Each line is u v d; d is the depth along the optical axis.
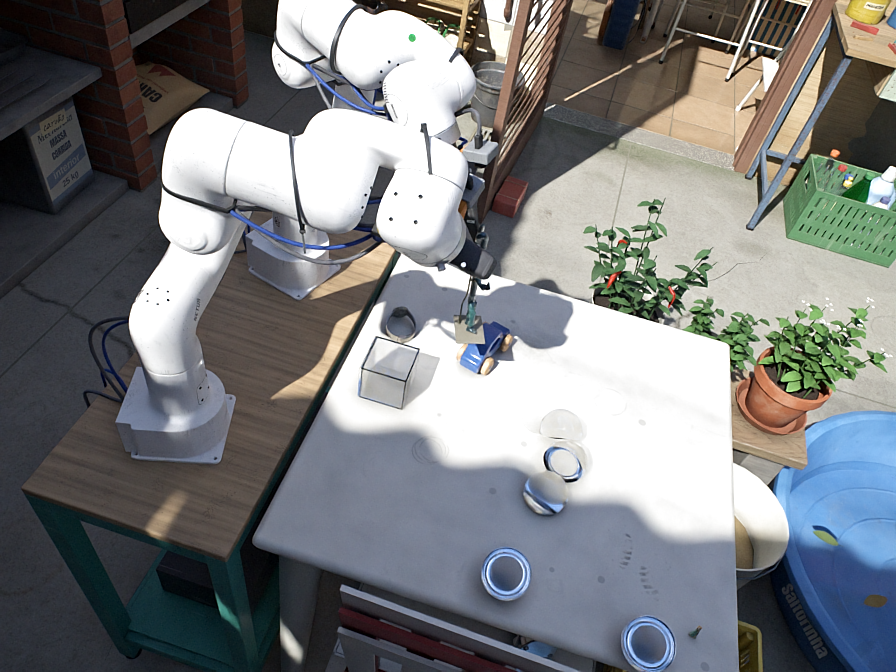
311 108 3.090
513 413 1.173
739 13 4.807
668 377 1.287
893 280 2.846
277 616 1.430
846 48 2.382
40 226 2.246
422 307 1.317
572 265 2.596
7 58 2.097
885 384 2.401
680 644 0.941
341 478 1.038
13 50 2.104
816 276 2.783
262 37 3.490
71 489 0.965
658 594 0.986
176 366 0.904
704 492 1.120
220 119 0.667
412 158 0.687
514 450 1.121
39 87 2.043
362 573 0.944
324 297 1.299
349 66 0.877
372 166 0.697
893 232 2.789
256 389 1.130
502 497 1.057
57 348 1.978
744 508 1.709
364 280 1.348
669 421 1.213
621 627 0.945
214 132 0.658
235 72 2.872
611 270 1.453
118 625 1.317
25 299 2.085
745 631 1.545
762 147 3.117
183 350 0.890
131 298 2.153
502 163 2.762
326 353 1.205
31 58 2.147
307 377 1.163
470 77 0.879
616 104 3.566
